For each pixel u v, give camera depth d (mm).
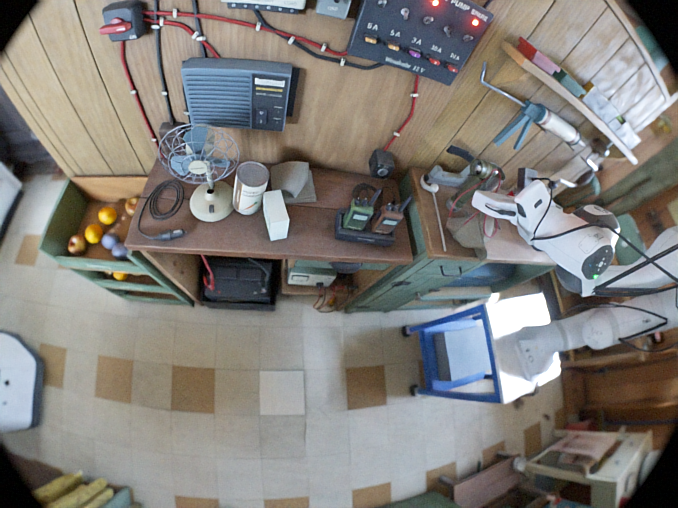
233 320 1235
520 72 378
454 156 721
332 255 629
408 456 1124
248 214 611
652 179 963
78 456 693
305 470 998
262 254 592
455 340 1136
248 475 926
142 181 704
